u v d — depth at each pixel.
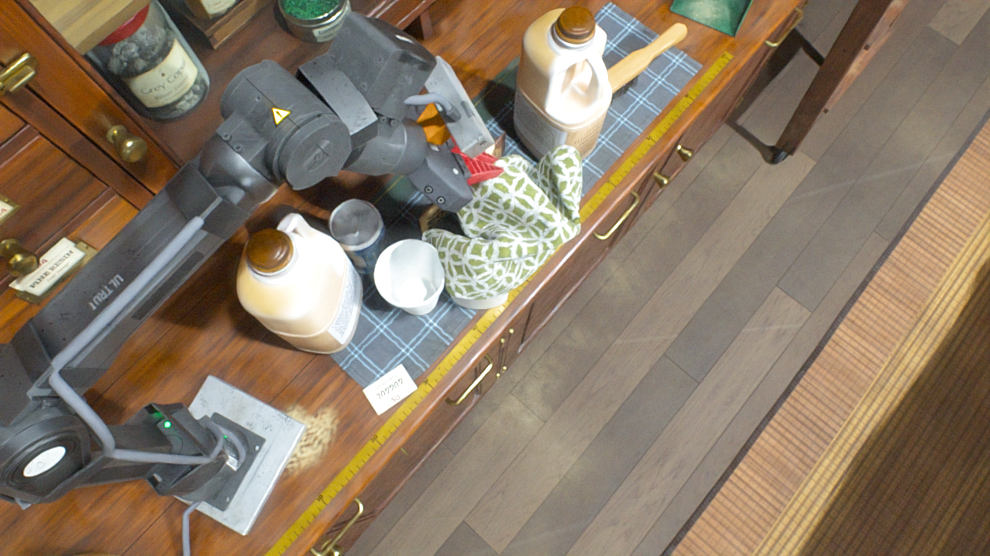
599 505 1.652
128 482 0.817
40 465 0.418
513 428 1.712
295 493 0.813
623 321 1.802
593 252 1.449
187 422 0.690
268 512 0.806
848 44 1.477
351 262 0.871
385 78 0.449
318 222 0.929
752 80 1.707
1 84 0.435
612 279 1.841
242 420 0.825
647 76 1.003
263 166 0.422
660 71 1.005
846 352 1.767
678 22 1.036
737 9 1.041
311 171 0.437
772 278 1.840
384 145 0.504
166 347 0.872
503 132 0.972
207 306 0.890
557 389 1.744
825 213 1.903
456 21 1.037
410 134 0.535
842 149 1.969
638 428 1.712
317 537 0.800
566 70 0.760
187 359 0.867
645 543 1.622
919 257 1.853
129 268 0.407
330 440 0.833
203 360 0.866
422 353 0.867
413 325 0.879
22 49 0.438
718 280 1.839
